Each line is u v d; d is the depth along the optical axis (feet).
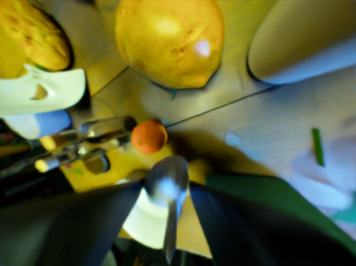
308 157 0.391
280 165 0.425
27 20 0.517
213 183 0.462
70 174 1.124
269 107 0.381
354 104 0.328
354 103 0.328
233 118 0.430
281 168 0.428
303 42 0.188
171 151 0.594
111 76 0.584
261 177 0.448
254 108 0.396
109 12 0.485
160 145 0.460
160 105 0.531
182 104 0.488
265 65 0.278
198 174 0.575
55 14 0.585
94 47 0.566
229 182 0.450
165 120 0.547
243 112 0.412
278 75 0.279
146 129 0.430
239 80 0.387
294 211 0.320
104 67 0.582
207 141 0.500
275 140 0.405
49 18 0.569
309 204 0.334
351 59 0.191
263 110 0.389
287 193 0.369
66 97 0.680
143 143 0.425
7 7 0.542
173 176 0.286
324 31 0.165
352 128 0.343
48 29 0.548
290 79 0.287
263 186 0.405
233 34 0.359
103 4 0.485
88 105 0.723
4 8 0.549
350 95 0.326
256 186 0.409
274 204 0.341
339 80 0.323
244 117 0.416
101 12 0.498
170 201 0.278
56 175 8.619
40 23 0.534
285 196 0.361
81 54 0.609
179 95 0.481
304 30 0.179
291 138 0.389
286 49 0.213
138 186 0.272
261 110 0.391
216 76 0.408
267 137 0.411
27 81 0.697
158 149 0.470
